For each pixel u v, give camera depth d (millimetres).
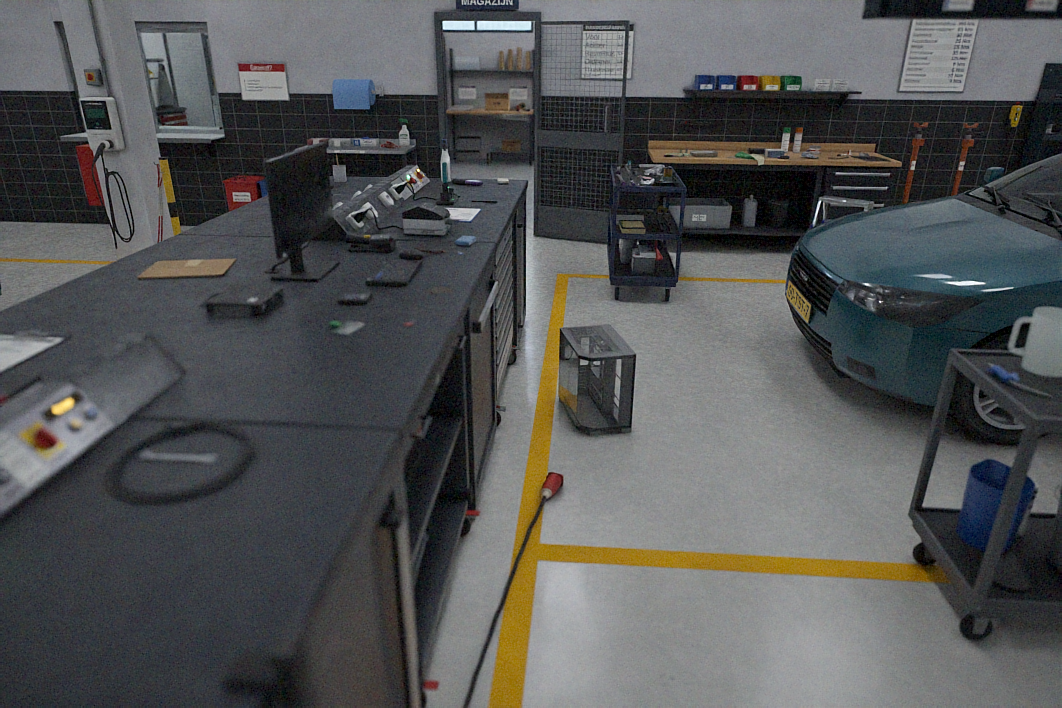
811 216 6576
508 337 4015
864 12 2065
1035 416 1954
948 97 6700
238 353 1958
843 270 3733
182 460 1443
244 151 7414
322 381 1794
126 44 5904
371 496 1365
